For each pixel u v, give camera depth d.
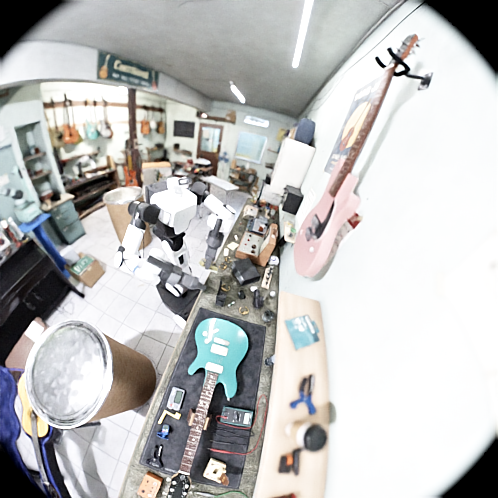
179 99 2.263
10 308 0.457
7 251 0.506
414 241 0.232
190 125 3.994
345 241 0.518
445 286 0.145
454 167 0.128
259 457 0.389
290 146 1.192
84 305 1.281
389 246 0.306
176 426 0.438
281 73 1.248
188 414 0.486
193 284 0.588
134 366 0.732
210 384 0.568
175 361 0.670
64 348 0.427
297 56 0.757
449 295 0.133
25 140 0.710
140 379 0.748
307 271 0.515
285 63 0.995
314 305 0.554
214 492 0.233
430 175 0.190
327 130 0.932
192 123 3.938
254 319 0.971
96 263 1.498
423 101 0.156
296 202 1.269
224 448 0.405
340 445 0.181
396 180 0.299
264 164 4.562
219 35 0.659
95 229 2.199
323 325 0.495
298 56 0.779
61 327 0.484
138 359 0.863
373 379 0.219
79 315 1.181
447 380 0.083
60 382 0.316
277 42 0.670
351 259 0.457
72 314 1.149
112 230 2.295
